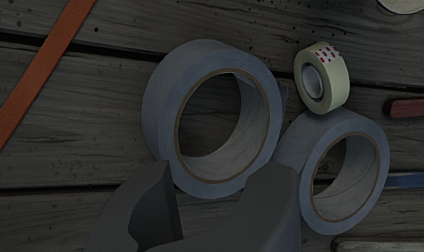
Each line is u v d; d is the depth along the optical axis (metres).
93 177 0.344
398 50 0.456
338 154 0.464
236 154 0.371
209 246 0.171
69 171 0.333
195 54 0.315
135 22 0.322
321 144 0.386
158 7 0.326
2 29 0.287
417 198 0.549
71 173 0.335
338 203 0.449
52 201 0.335
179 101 0.308
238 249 0.168
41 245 0.342
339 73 0.358
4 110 0.299
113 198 0.209
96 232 0.188
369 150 0.431
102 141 0.338
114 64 0.324
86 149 0.334
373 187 0.435
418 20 0.455
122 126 0.341
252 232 0.175
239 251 0.167
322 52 0.362
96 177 0.345
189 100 0.362
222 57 0.313
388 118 0.481
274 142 0.360
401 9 0.301
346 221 0.433
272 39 0.381
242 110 0.385
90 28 0.309
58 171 0.330
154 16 0.327
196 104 0.366
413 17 0.451
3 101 0.299
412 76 0.478
